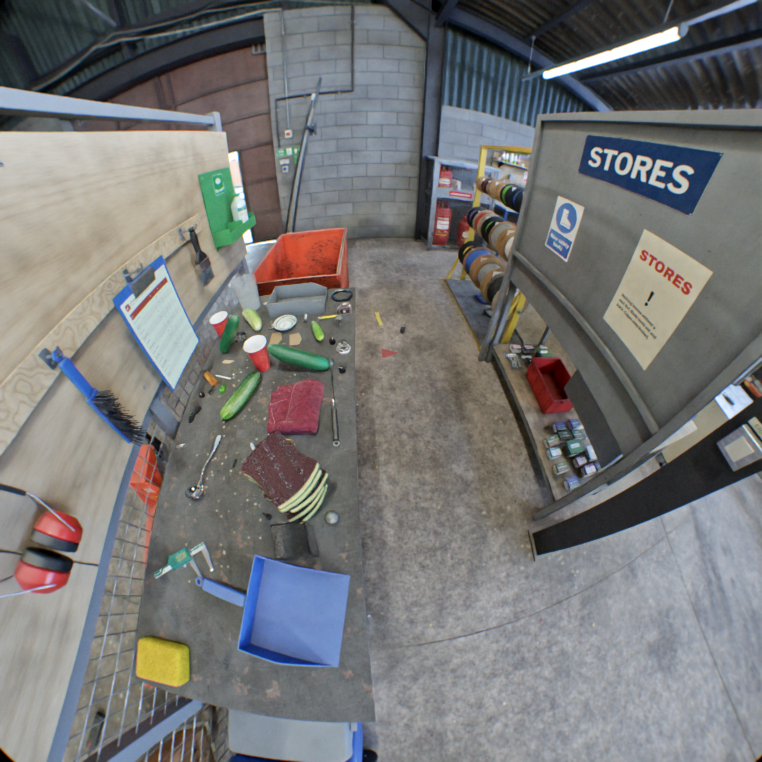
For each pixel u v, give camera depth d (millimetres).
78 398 291
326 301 1097
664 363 528
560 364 1689
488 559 1144
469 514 1337
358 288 2915
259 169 3126
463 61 1871
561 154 762
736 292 254
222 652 278
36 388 189
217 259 909
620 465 694
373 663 757
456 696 603
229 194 886
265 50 1559
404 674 712
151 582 343
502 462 1555
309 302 1001
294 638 334
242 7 995
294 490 417
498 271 2090
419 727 496
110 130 1627
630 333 675
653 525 1056
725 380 299
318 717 212
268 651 297
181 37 1008
